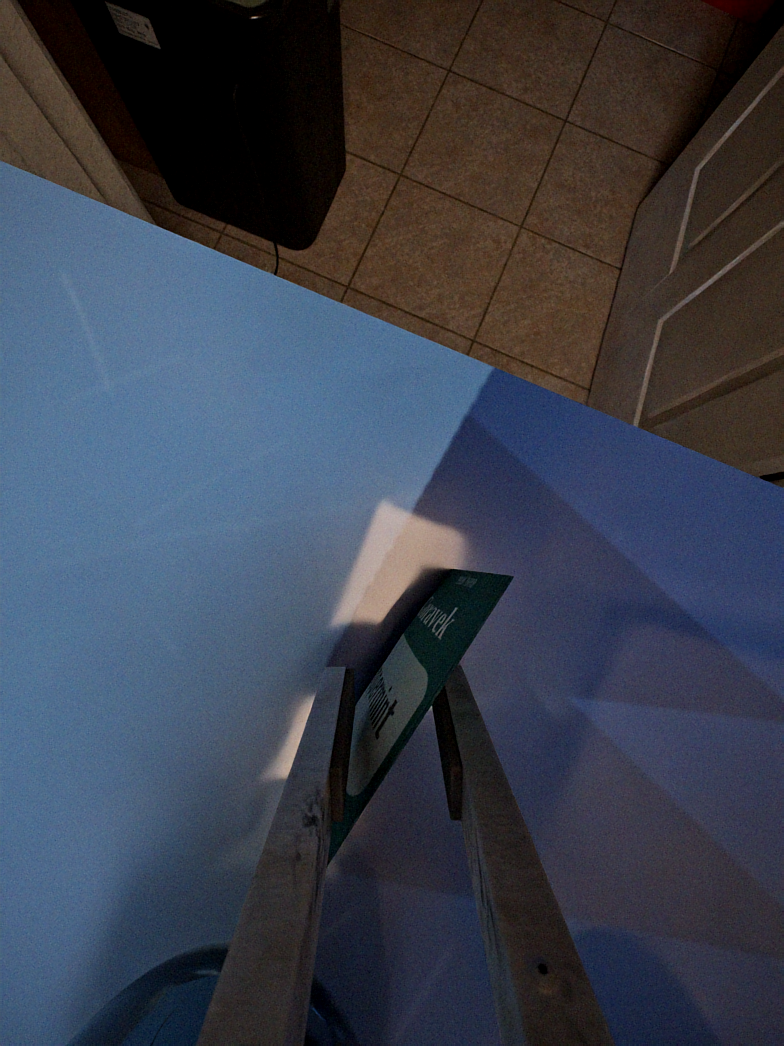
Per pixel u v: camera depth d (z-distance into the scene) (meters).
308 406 0.155
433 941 0.138
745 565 0.157
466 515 0.153
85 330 0.154
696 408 0.645
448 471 0.155
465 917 0.139
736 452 0.544
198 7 0.607
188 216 1.064
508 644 0.149
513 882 0.057
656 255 0.928
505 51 1.162
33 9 0.775
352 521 0.151
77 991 0.131
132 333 0.154
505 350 1.068
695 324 0.718
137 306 0.156
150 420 0.151
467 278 1.084
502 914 0.053
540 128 1.142
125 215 0.159
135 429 0.151
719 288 0.695
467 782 0.073
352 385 0.156
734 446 0.550
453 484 0.154
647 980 0.140
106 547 0.146
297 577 0.148
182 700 0.142
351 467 0.153
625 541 0.155
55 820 0.136
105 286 0.156
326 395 0.155
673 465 0.159
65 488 0.147
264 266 1.060
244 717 0.142
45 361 0.152
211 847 0.137
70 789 0.137
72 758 0.138
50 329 0.153
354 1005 0.134
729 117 0.808
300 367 0.156
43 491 0.147
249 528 0.149
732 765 0.148
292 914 0.054
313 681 0.144
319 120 0.850
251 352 0.156
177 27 0.647
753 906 0.144
